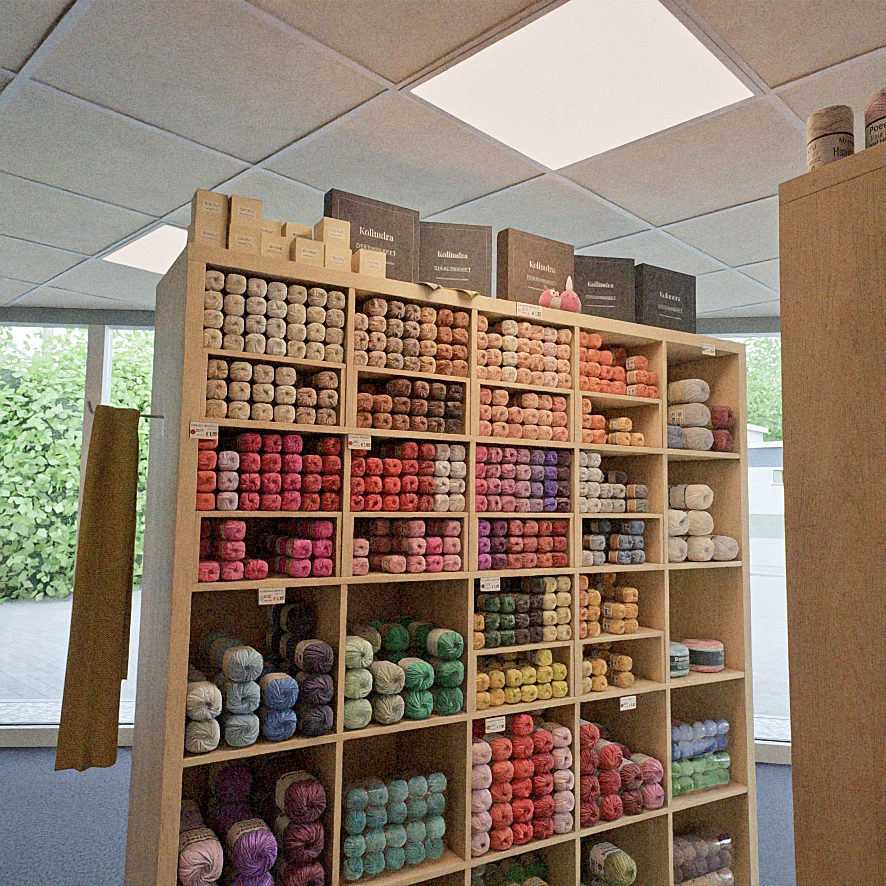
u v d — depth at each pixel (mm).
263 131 2001
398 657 1915
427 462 1859
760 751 3716
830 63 1664
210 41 1615
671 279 2530
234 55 1663
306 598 1900
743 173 2211
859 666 1093
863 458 1103
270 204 2497
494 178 2264
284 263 1688
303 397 1703
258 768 1835
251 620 1983
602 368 2183
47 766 3503
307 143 2063
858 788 1086
